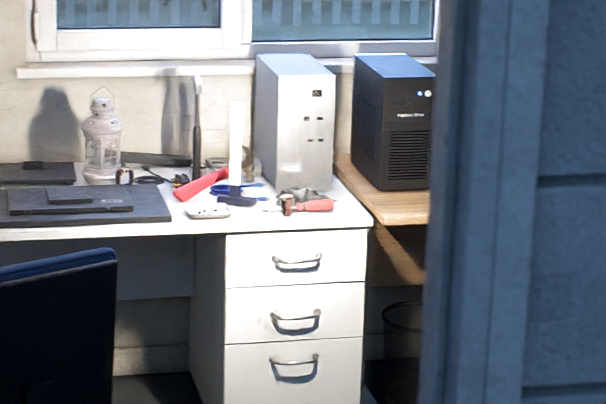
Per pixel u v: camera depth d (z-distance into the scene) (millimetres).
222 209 4290
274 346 4333
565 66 1468
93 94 4724
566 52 1464
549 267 1524
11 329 3275
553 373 1558
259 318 4299
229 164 4734
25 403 3349
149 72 4715
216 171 4464
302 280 4298
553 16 1451
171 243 4728
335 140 4947
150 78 4751
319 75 4421
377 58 4698
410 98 4458
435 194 1572
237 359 4318
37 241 4628
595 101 1485
